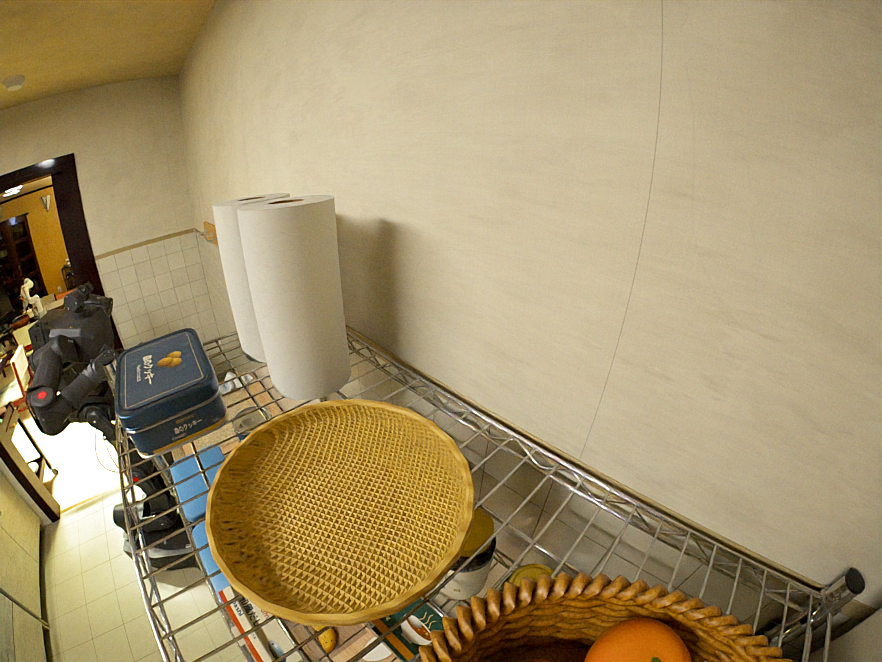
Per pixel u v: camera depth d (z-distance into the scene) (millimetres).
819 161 122
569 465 328
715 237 193
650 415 271
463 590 382
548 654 168
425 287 431
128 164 1290
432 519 261
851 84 84
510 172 295
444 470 301
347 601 193
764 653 90
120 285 1471
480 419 434
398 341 513
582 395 318
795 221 147
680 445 255
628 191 228
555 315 313
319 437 337
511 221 313
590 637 167
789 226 152
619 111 208
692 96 167
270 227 314
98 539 1344
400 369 529
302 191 585
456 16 262
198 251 1763
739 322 196
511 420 399
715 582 247
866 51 66
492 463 450
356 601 193
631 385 277
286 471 302
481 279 363
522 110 262
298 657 223
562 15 201
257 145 684
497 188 310
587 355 302
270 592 189
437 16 275
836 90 94
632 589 147
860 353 130
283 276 339
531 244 306
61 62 616
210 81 863
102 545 1321
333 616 167
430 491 287
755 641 98
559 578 159
